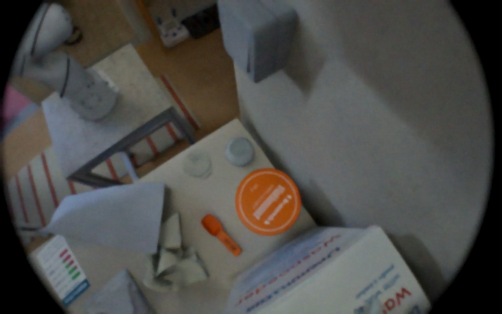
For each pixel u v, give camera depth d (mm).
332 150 267
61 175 1409
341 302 177
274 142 461
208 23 1745
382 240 194
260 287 259
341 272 186
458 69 96
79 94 622
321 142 280
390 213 227
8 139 1535
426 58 110
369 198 251
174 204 475
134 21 1607
